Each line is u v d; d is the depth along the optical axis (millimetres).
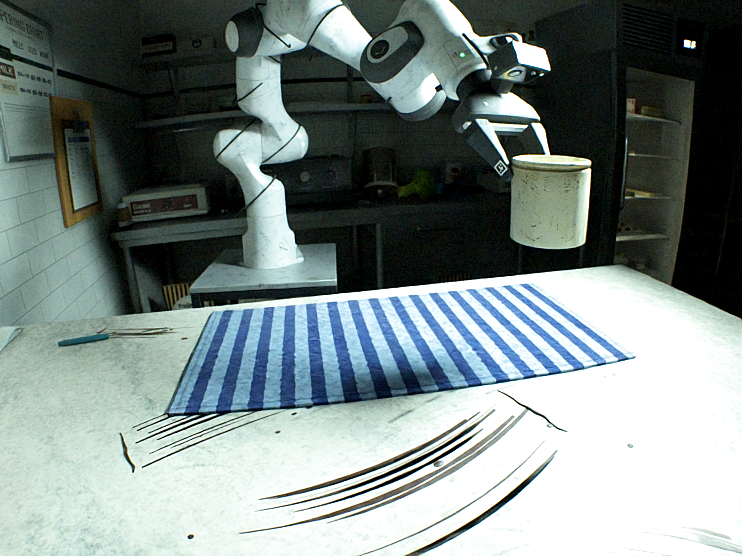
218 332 640
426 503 325
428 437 406
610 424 396
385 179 1895
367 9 2056
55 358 559
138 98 1905
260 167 1697
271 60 888
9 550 251
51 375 511
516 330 612
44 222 1029
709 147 2803
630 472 326
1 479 316
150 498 322
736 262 2427
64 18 1069
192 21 1894
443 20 526
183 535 287
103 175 1490
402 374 513
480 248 2667
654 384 453
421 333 619
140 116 1951
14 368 522
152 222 1684
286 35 789
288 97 2144
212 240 2315
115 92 1581
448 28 525
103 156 1486
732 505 269
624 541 258
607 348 541
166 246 2205
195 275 2358
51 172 1068
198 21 1901
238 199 2115
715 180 2925
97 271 1407
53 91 1038
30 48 899
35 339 621
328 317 685
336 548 284
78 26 1166
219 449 392
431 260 2626
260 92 930
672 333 573
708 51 2517
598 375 487
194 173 2173
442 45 523
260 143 1028
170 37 1736
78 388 484
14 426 394
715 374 452
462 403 457
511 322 640
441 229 1799
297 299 777
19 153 880
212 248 2329
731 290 2488
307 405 461
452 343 584
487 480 344
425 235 1840
